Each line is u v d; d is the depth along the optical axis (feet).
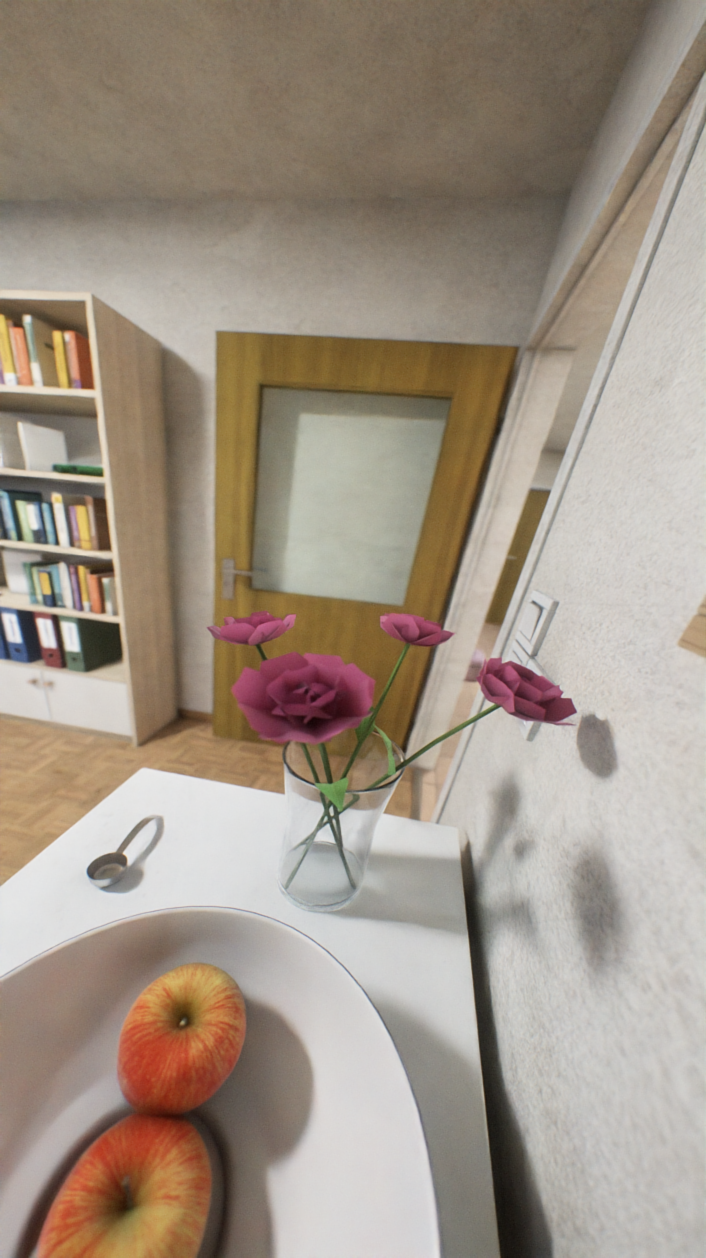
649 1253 0.521
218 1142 0.793
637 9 2.223
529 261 3.680
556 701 0.927
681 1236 0.487
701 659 0.681
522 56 2.492
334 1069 0.840
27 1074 0.811
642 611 0.886
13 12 2.522
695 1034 0.531
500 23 2.342
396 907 1.352
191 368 4.541
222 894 1.338
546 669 1.359
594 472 1.362
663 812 0.682
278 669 0.766
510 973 1.086
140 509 4.720
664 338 1.095
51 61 2.788
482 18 2.327
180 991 0.833
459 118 2.902
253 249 3.994
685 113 1.568
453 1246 0.722
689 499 0.818
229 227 3.955
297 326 4.199
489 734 1.858
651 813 0.709
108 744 5.836
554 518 1.671
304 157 3.339
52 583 5.023
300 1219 0.686
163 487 5.022
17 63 2.822
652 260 1.303
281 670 0.768
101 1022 0.903
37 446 4.488
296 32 2.482
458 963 1.196
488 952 1.266
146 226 4.067
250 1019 0.937
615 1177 0.600
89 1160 0.661
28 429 4.371
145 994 0.830
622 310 1.416
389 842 1.627
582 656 1.119
